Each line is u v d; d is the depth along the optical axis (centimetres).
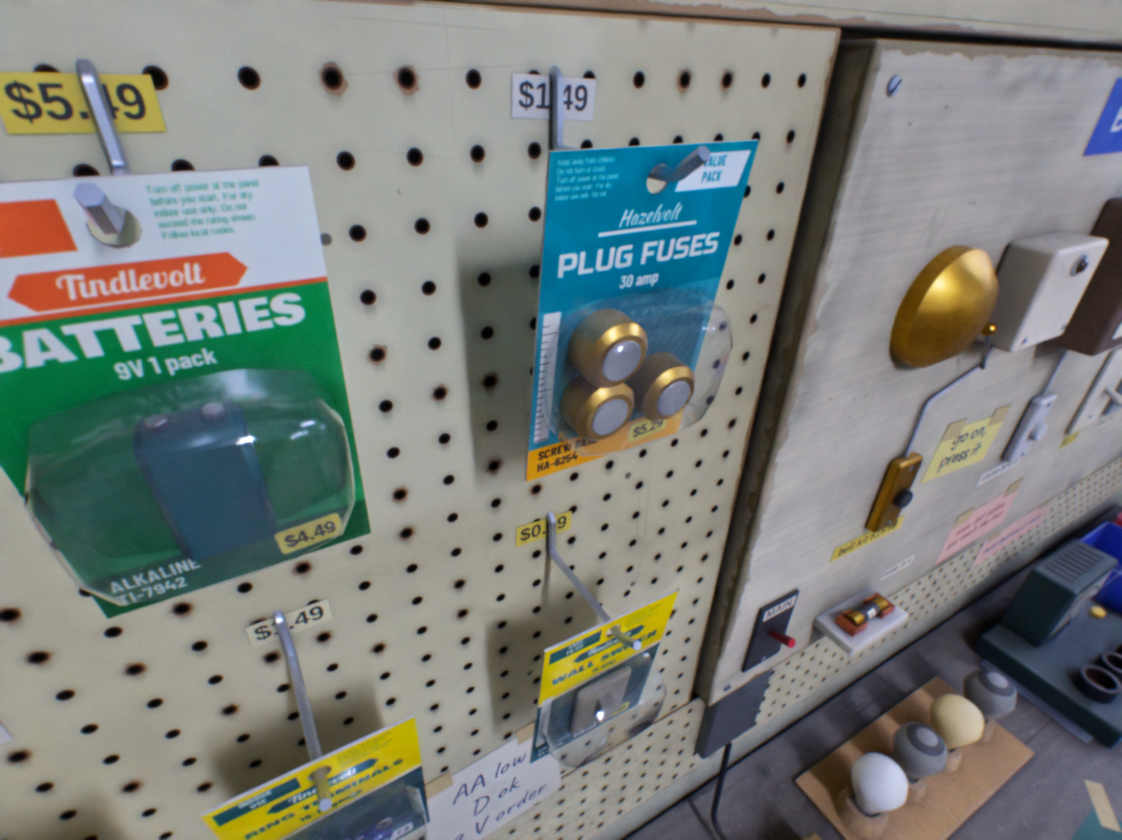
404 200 22.5
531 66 22.5
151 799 30.2
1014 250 43.2
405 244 23.3
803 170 32.2
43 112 16.5
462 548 32.9
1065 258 41.8
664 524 41.7
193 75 17.8
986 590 106.7
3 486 20.4
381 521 29.2
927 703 86.5
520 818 52.3
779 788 76.8
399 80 20.5
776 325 38.0
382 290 23.7
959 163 36.0
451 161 22.7
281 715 32.0
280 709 31.7
